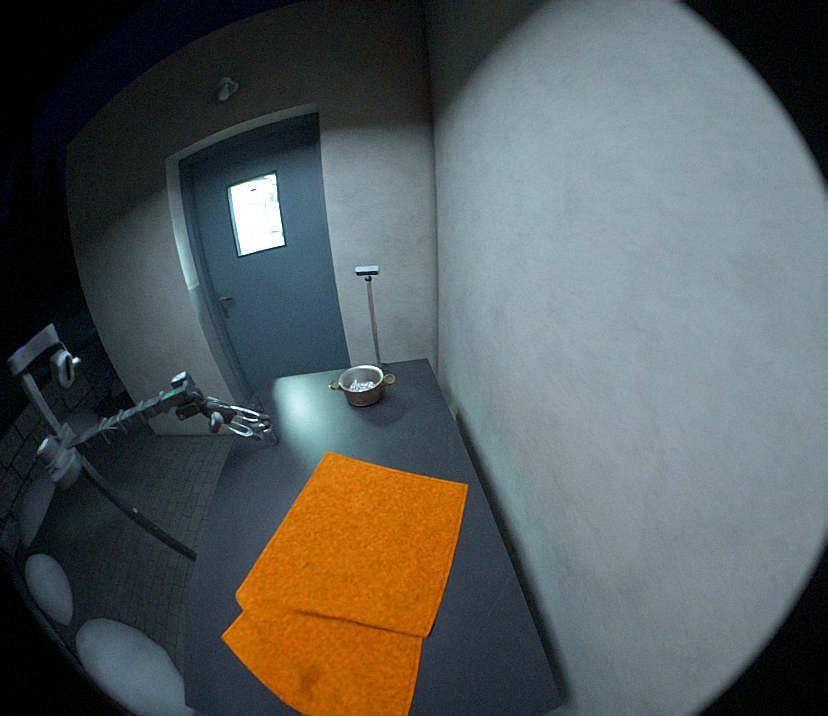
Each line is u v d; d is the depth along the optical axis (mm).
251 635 267
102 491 340
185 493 1211
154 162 621
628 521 244
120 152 450
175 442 1601
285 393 1023
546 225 395
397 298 1373
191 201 952
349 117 810
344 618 332
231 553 440
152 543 810
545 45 158
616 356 291
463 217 808
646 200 176
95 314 929
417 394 988
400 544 508
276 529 525
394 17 444
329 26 436
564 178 305
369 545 505
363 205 1078
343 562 465
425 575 439
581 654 220
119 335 1089
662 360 210
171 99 422
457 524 544
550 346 461
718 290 118
